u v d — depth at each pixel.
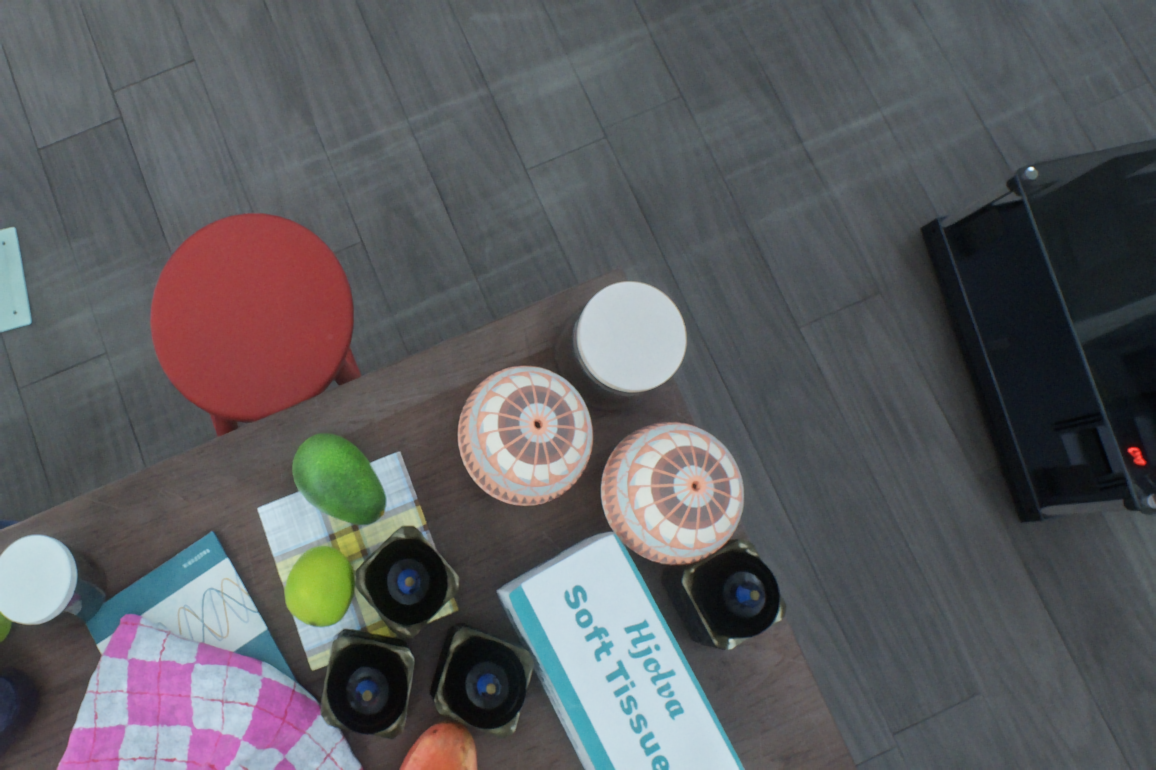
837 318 1.621
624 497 0.736
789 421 1.584
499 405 0.731
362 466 0.770
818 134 1.692
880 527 1.546
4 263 1.644
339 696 0.718
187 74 1.725
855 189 1.670
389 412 0.840
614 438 0.834
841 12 1.742
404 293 1.635
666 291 1.633
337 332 1.157
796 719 0.784
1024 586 1.525
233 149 1.694
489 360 0.850
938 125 1.694
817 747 0.779
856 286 1.632
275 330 1.161
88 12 1.753
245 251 1.181
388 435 0.836
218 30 1.743
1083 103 1.701
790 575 1.531
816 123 1.697
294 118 1.706
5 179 1.685
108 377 1.608
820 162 1.681
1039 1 1.744
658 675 0.724
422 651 0.797
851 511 1.552
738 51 1.727
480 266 1.645
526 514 0.821
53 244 1.658
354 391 0.845
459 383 0.845
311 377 1.145
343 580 0.751
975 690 1.492
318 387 1.143
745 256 1.645
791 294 1.630
